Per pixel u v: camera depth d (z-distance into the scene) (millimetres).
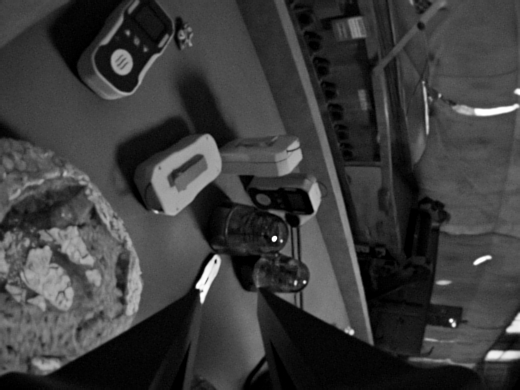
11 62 226
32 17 200
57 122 275
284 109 618
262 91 576
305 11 1202
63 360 167
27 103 246
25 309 152
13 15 168
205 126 455
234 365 541
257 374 592
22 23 191
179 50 401
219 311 500
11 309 145
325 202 758
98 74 268
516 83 2142
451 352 6969
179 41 390
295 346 62
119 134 337
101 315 206
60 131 278
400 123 2305
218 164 428
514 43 1907
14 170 175
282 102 608
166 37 329
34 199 180
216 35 461
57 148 277
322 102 1505
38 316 158
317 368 54
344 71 1388
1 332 138
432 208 2471
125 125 343
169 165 357
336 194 730
